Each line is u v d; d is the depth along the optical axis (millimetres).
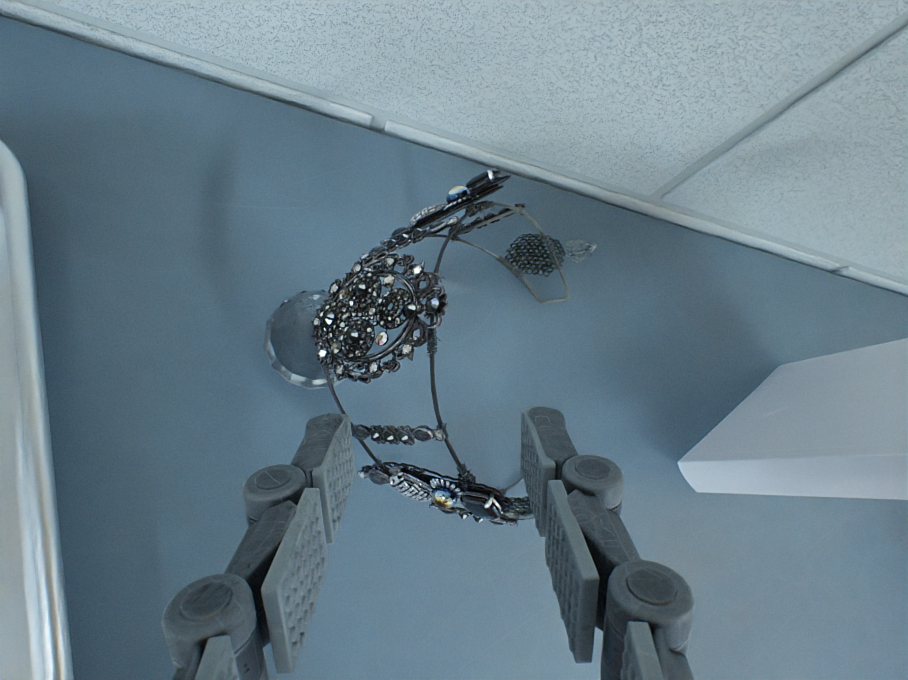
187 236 296
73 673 239
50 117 286
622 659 99
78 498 254
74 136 288
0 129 277
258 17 280
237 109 321
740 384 402
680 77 287
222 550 268
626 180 380
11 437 250
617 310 380
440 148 369
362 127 347
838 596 388
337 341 244
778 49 264
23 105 283
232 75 324
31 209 274
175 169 302
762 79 283
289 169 324
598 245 387
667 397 378
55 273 271
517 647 305
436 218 273
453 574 303
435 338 225
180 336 284
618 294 383
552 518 136
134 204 291
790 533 387
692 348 395
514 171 385
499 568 312
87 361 267
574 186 394
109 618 248
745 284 426
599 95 306
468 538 310
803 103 295
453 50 287
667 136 332
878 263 452
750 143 330
